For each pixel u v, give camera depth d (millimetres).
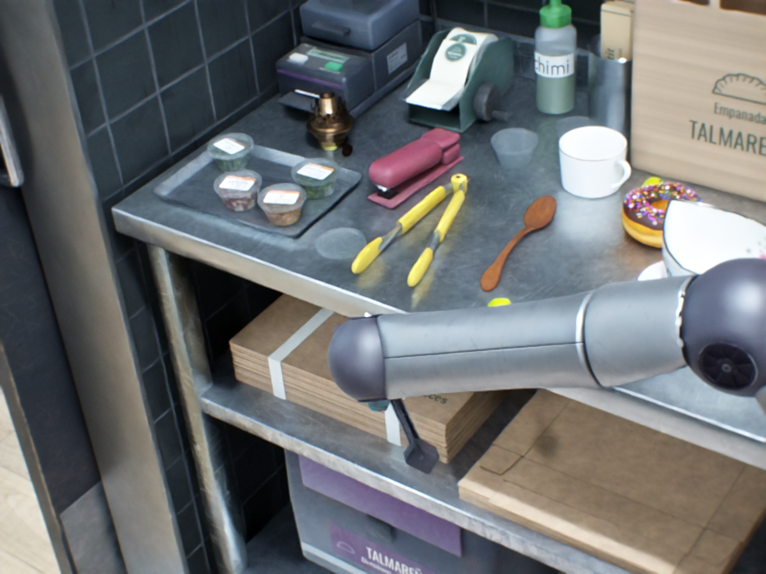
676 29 1658
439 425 1836
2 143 1839
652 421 1443
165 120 1919
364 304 1629
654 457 1801
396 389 1134
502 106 1982
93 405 2148
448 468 1862
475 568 1994
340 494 2092
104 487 2278
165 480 2153
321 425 1959
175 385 2111
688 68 1677
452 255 1680
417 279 1626
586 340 995
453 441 1864
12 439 2860
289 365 1964
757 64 1617
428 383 1110
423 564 2068
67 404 2168
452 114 1957
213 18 1941
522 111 1964
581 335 1004
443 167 1840
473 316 1084
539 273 1633
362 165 1879
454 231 1724
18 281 2004
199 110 1973
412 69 2068
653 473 1777
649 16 1671
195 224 1793
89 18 1745
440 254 1685
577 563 1704
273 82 2097
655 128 1753
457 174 1837
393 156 1780
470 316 1086
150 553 2305
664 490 1750
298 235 1749
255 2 2007
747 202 1718
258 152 1922
